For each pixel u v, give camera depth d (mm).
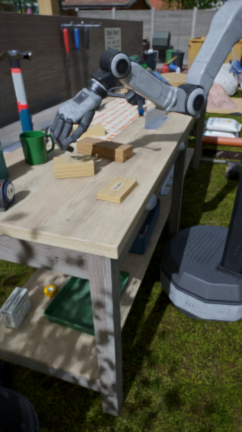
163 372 1283
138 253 1628
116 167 997
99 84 825
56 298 1309
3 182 741
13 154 1092
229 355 1357
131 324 1487
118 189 822
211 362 1328
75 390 1223
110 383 1021
